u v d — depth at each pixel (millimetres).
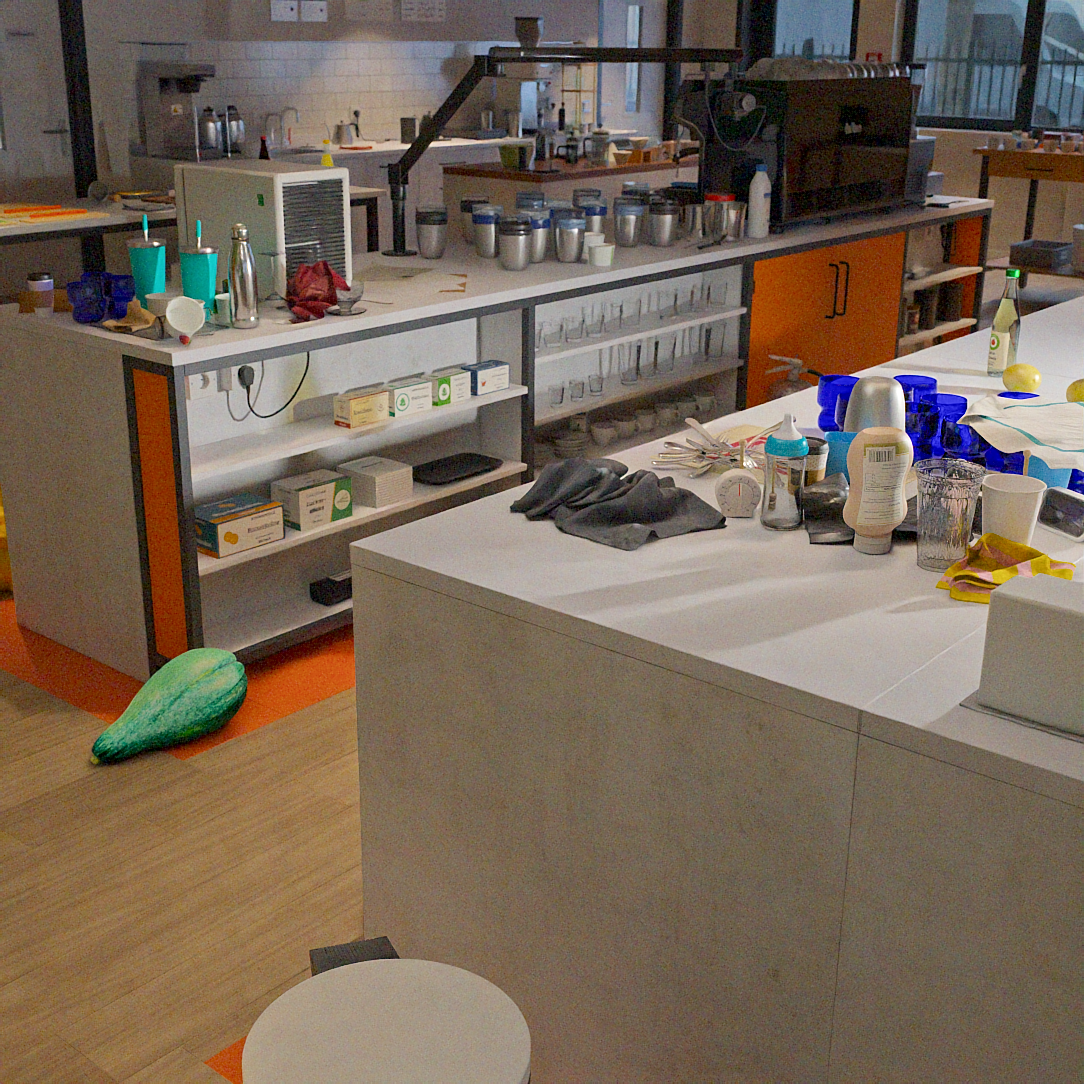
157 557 3593
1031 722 1581
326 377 3983
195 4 8384
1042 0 10527
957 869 1589
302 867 2950
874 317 5956
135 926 2750
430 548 2100
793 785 1706
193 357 3375
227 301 3656
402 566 2054
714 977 1865
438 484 4205
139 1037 2449
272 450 3664
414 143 4645
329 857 2986
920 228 6492
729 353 5292
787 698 1679
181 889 2870
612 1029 2014
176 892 2860
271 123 8986
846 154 5611
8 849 3001
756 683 1702
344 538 4174
